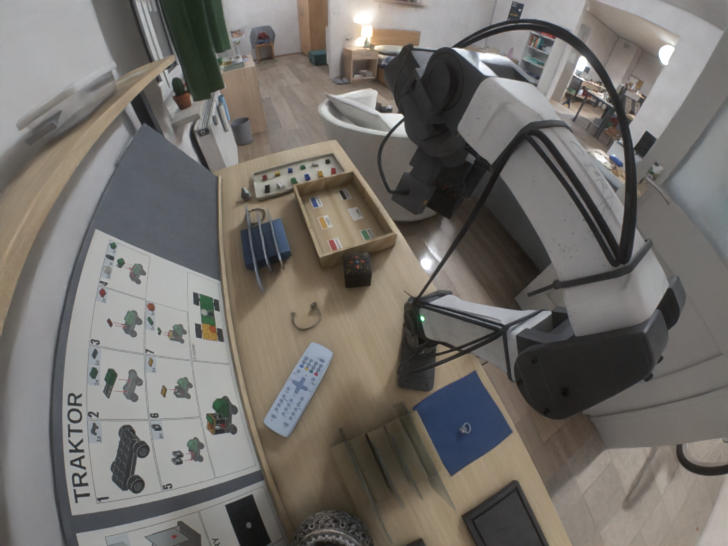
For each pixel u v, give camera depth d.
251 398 0.426
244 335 0.494
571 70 3.722
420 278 0.590
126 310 0.293
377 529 0.309
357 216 0.684
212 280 0.520
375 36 3.091
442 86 0.160
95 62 0.297
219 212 0.666
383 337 0.509
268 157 0.852
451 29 3.282
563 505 0.757
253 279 0.569
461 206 1.832
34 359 0.152
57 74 0.191
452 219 1.747
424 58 0.201
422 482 0.357
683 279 0.481
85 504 0.107
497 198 1.493
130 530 0.128
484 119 0.147
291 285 0.565
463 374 0.470
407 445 0.372
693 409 0.447
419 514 0.324
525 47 2.786
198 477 0.248
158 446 0.229
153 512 0.165
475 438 0.399
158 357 0.308
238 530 0.234
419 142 0.235
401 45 3.340
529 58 2.853
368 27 2.813
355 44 3.145
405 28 3.113
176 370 0.326
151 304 0.343
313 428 0.406
